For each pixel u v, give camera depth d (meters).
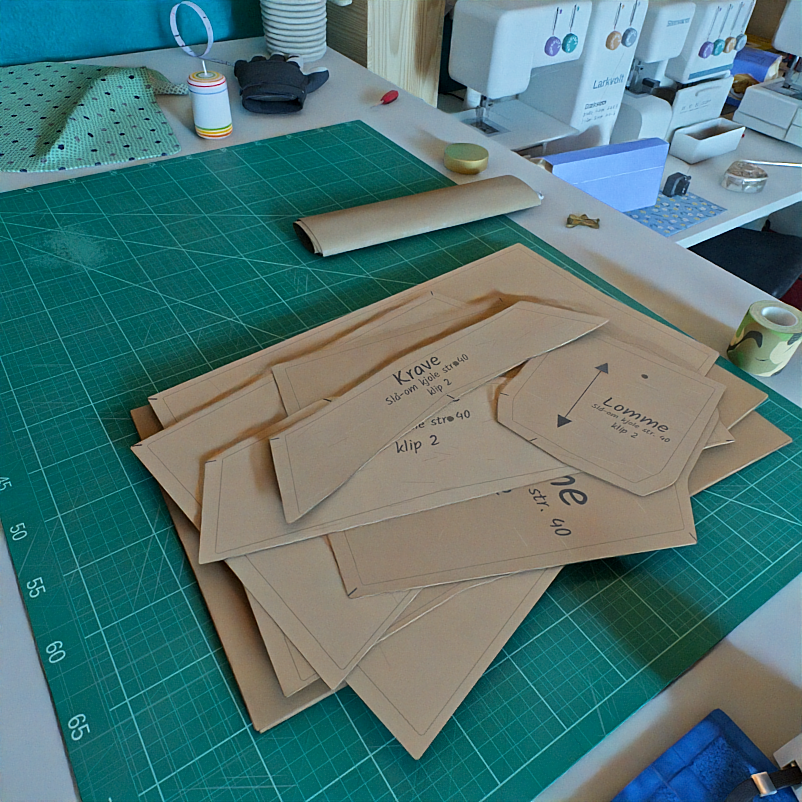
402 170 0.866
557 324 0.597
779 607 0.428
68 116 0.891
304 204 0.787
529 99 1.320
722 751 0.359
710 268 0.727
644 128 1.338
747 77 1.573
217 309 0.628
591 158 1.095
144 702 0.365
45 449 0.493
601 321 0.594
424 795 0.338
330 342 0.579
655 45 1.271
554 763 0.351
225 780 0.339
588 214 0.806
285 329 0.611
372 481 0.463
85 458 0.488
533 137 1.211
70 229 0.719
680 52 1.328
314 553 0.421
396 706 0.356
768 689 0.389
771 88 1.480
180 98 1.018
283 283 0.665
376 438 0.491
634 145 1.141
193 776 0.339
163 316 0.616
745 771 0.352
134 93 1.000
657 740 0.365
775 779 0.343
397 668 0.371
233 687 0.372
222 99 0.887
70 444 0.497
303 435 0.489
